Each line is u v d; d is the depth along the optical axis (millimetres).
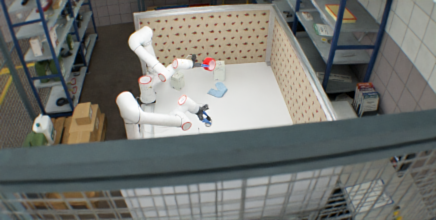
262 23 3181
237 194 1971
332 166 590
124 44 5053
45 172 491
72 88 4057
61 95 4019
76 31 4036
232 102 3073
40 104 3660
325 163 579
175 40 3182
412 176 2232
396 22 2268
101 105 4078
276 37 3129
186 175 548
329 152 548
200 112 2466
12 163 476
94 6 5221
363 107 2604
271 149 519
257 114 2968
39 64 3372
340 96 3137
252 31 3232
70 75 4311
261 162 539
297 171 583
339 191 2896
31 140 2972
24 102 3311
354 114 2697
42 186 525
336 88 2915
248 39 3293
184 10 2926
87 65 4493
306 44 3406
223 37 3237
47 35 3050
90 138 3298
